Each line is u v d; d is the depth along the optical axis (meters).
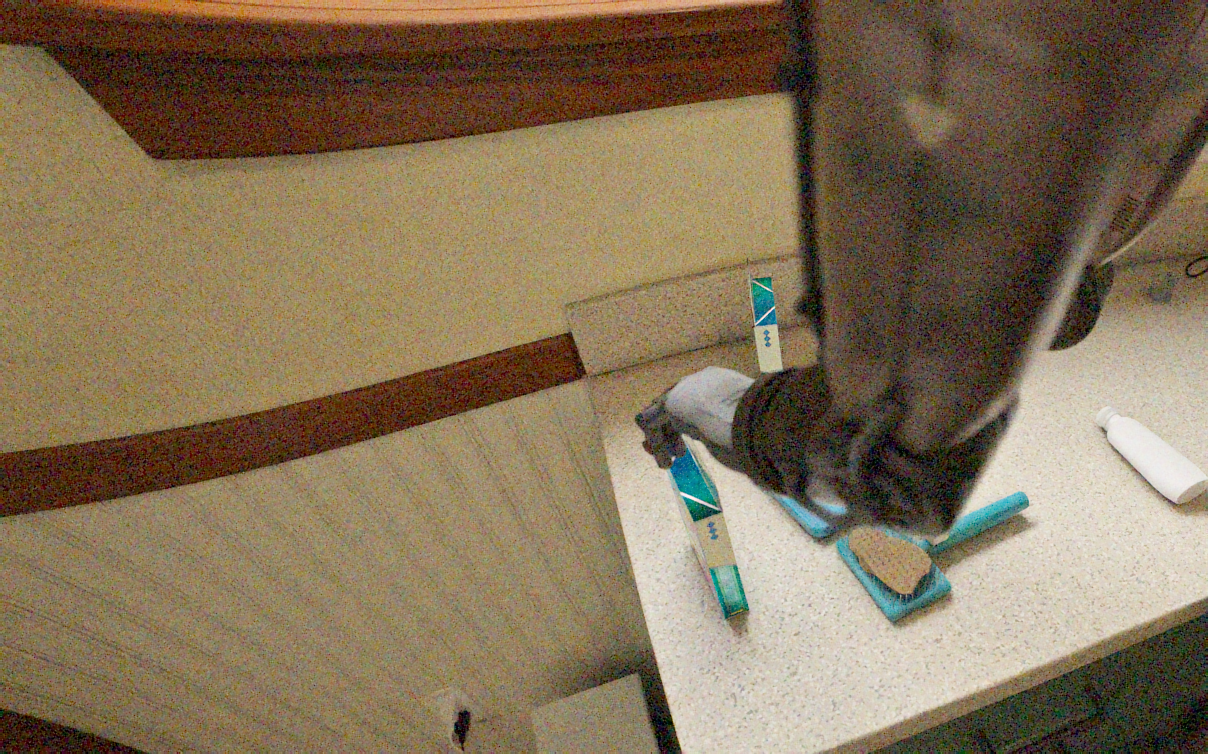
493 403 0.727
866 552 0.577
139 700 0.814
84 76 0.438
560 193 0.606
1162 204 0.367
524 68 0.512
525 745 1.260
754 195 0.690
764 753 0.492
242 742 0.939
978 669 0.541
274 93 0.468
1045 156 0.115
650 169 0.625
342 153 0.514
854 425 0.241
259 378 0.606
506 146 0.557
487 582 0.929
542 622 1.038
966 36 0.098
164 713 0.844
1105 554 0.617
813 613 0.567
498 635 1.015
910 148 0.123
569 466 0.850
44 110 0.451
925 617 0.569
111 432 0.592
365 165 0.525
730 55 0.567
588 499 0.903
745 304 0.767
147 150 0.467
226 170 0.496
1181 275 0.951
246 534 0.713
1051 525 0.635
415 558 0.842
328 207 0.535
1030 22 0.090
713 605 0.568
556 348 0.713
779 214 0.719
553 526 0.910
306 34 0.438
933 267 0.151
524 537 0.901
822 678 0.531
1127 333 0.842
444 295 0.627
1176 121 0.328
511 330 0.685
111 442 0.591
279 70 0.461
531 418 0.774
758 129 0.639
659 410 0.381
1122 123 0.111
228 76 0.455
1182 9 0.093
